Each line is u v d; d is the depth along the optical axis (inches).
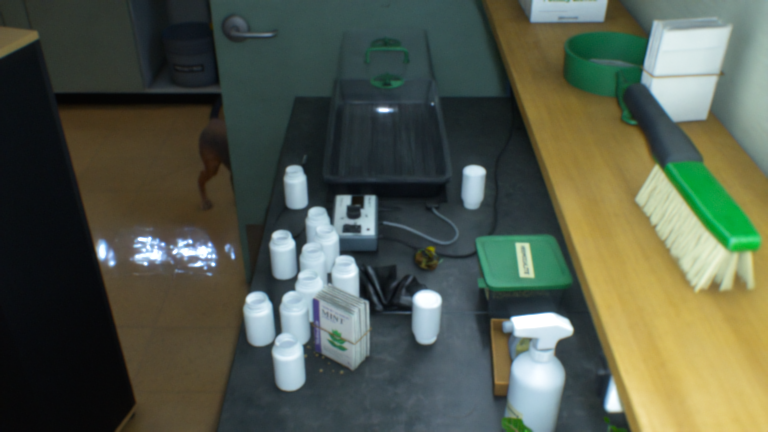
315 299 46.11
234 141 97.16
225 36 89.03
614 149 33.15
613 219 28.49
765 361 22.18
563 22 47.12
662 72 33.71
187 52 154.01
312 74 91.96
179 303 107.36
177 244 119.46
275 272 54.85
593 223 28.26
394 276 54.39
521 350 46.67
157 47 165.36
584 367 47.64
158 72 166.03
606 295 24.72
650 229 27.93
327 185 66.28
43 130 66.55
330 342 47.29
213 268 114.23
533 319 38.27
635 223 28.27
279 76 92.11
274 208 63.14
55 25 149.68
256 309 47.66
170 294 109.04
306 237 59.60
